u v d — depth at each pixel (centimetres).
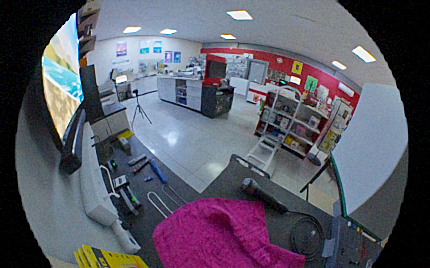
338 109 111.5
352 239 11.4
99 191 28.2
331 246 15.3
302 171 164.0
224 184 37.8
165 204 57.4
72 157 17.0
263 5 90.2
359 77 115.3
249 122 285.3
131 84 371.5
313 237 21.7
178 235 23.6
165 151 170.2
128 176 66.9
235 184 38.1
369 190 19.8
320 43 134.0
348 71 153.1
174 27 272.3
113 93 183.3
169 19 193.9
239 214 29.8
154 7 103.0
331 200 92.4
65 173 16.6
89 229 15.2
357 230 12.4
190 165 154.3
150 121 232.9
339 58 130.8
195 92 261.2
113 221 28.9
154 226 46.8
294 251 19.3
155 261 17.3
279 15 108.3
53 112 6.8
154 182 67.2
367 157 28.6
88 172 29.3
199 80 232.9
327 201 92.2
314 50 202.1
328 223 24.1
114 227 30.0
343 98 101.1
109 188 55.9
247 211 30.6
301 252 18.5
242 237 23.4
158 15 151.8
